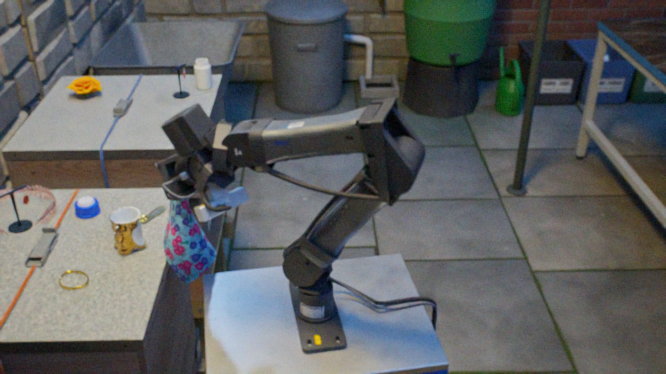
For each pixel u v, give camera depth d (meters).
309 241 1.129
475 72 3.968
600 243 2.919
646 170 3.449
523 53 4.204
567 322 2.504
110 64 3.234
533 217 3.090
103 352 1.211
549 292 2.648
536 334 2.453
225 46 3.669
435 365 1.145
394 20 4.236
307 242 1.130
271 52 3.962
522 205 3.175
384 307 1.252
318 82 3.925
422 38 3.780
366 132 0.989
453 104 3.944
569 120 3.942
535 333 2.457
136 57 3.610
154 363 1.284
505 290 2.660
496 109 4.048
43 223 1.484
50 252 1.406
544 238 2.952
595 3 4.212
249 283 1.327
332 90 4.008
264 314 1.252
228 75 3.256
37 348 1.202
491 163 3.517
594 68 3.305
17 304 1.275
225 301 1.283
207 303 1.278
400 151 0.997
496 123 3.913
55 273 1.353
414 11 3.740
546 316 2.533
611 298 2.617
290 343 1.188
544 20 2.859
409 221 3.068
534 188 3.304
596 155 3.583
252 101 4.184
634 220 3.067
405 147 1.026
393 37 4.288
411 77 4.016
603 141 3.242
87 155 1.803
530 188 3.304
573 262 2.808
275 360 1.154
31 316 1.247
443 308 2.573
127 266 1.371
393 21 4.238
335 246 1.127
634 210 3.136
